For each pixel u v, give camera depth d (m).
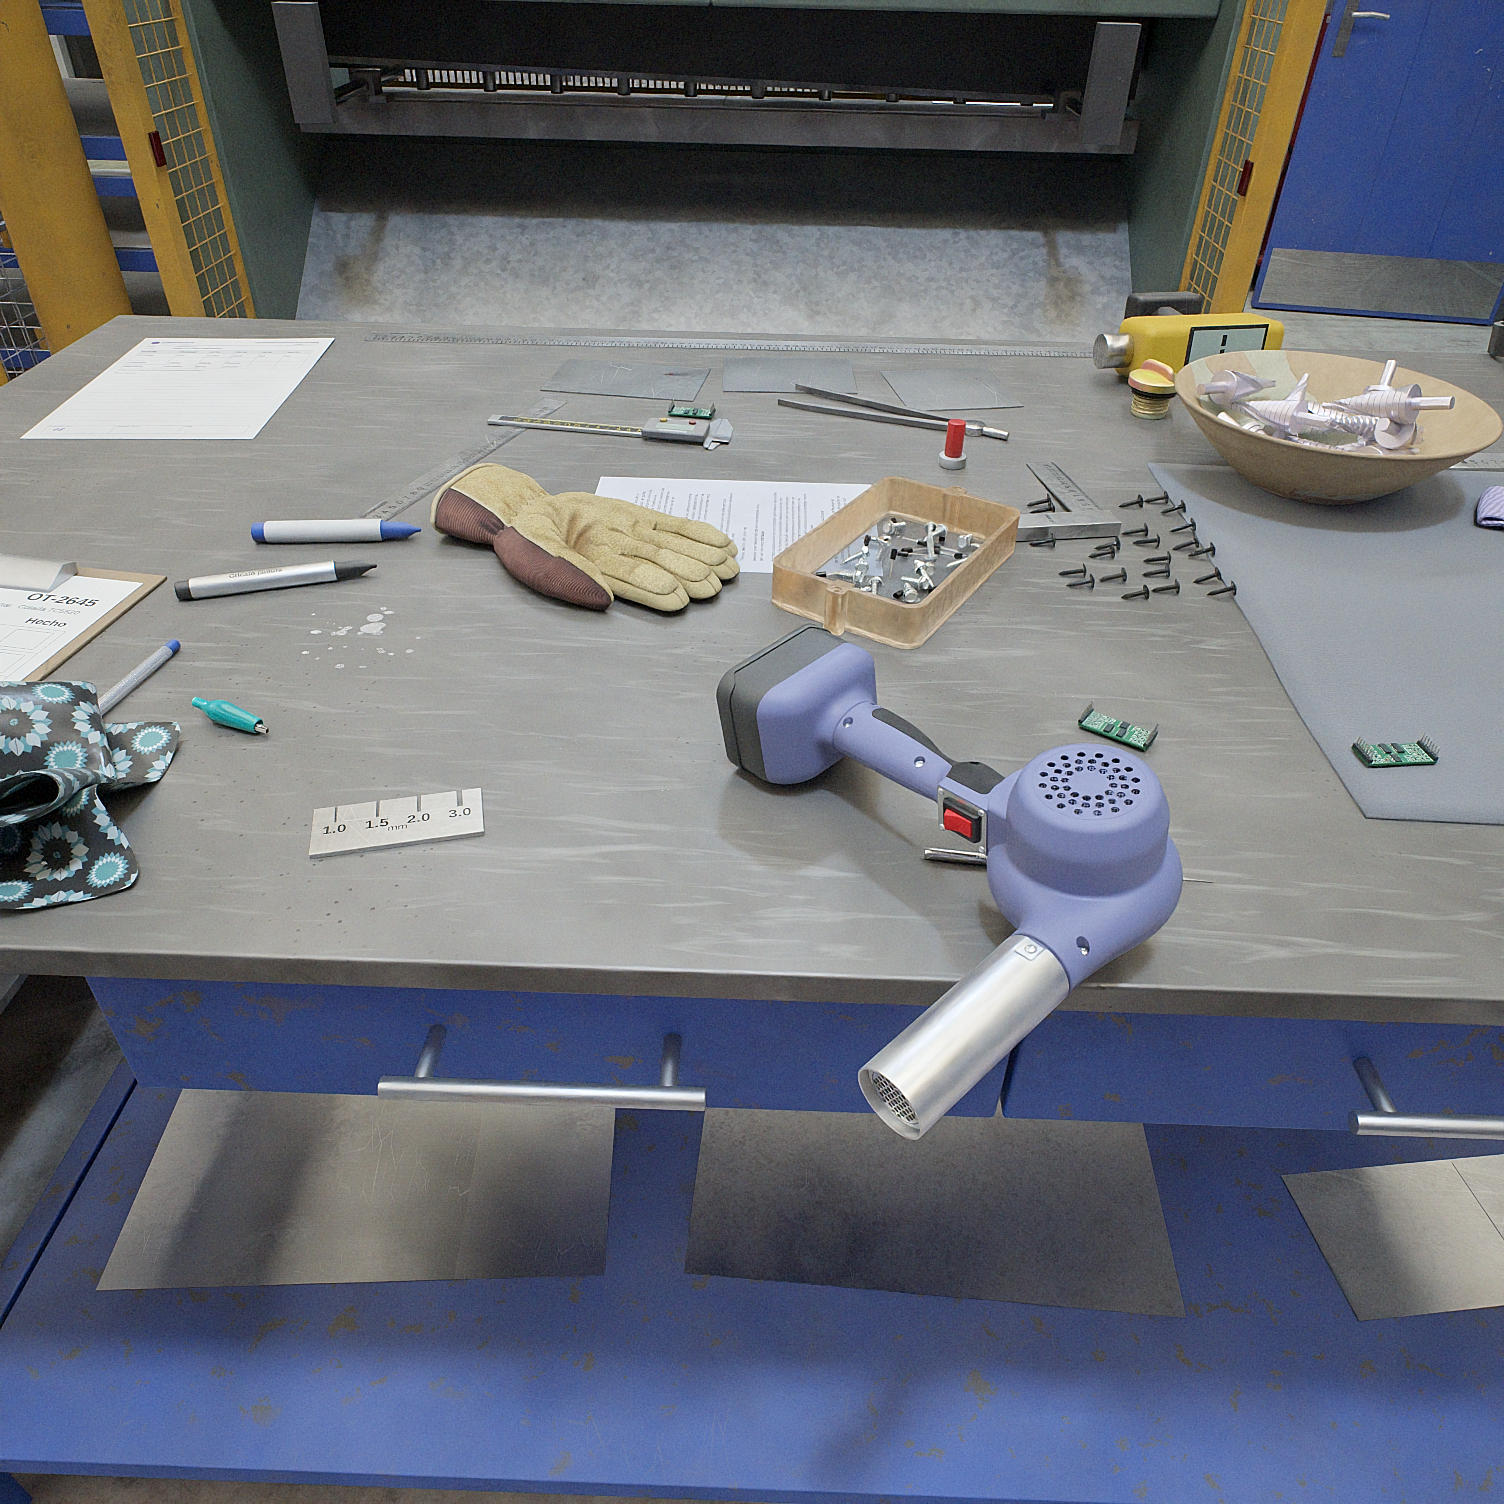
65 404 1.096
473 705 0.703
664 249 2.916
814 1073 0.623
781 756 0.615
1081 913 0.493
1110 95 2.274
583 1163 1.228
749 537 0.896
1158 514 0.946
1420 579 0.855
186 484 0.957
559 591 0.794
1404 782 0.653
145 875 0.576
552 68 2.875
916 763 0.573
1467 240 4.368
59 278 2.384
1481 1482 0.995
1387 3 3.995
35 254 2.354
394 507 0.926
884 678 0.737
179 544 0.869
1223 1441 1.018
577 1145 1.245
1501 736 0.692
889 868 0.591
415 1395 1.036
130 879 0.568
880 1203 1.196
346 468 0.990
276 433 1.051
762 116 2.651
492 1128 1.260
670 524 0.864
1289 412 0.971
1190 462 1.037
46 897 0.559
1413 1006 0.532
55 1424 1.010
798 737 0.608
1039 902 0.504
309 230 2.930
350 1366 1.055
